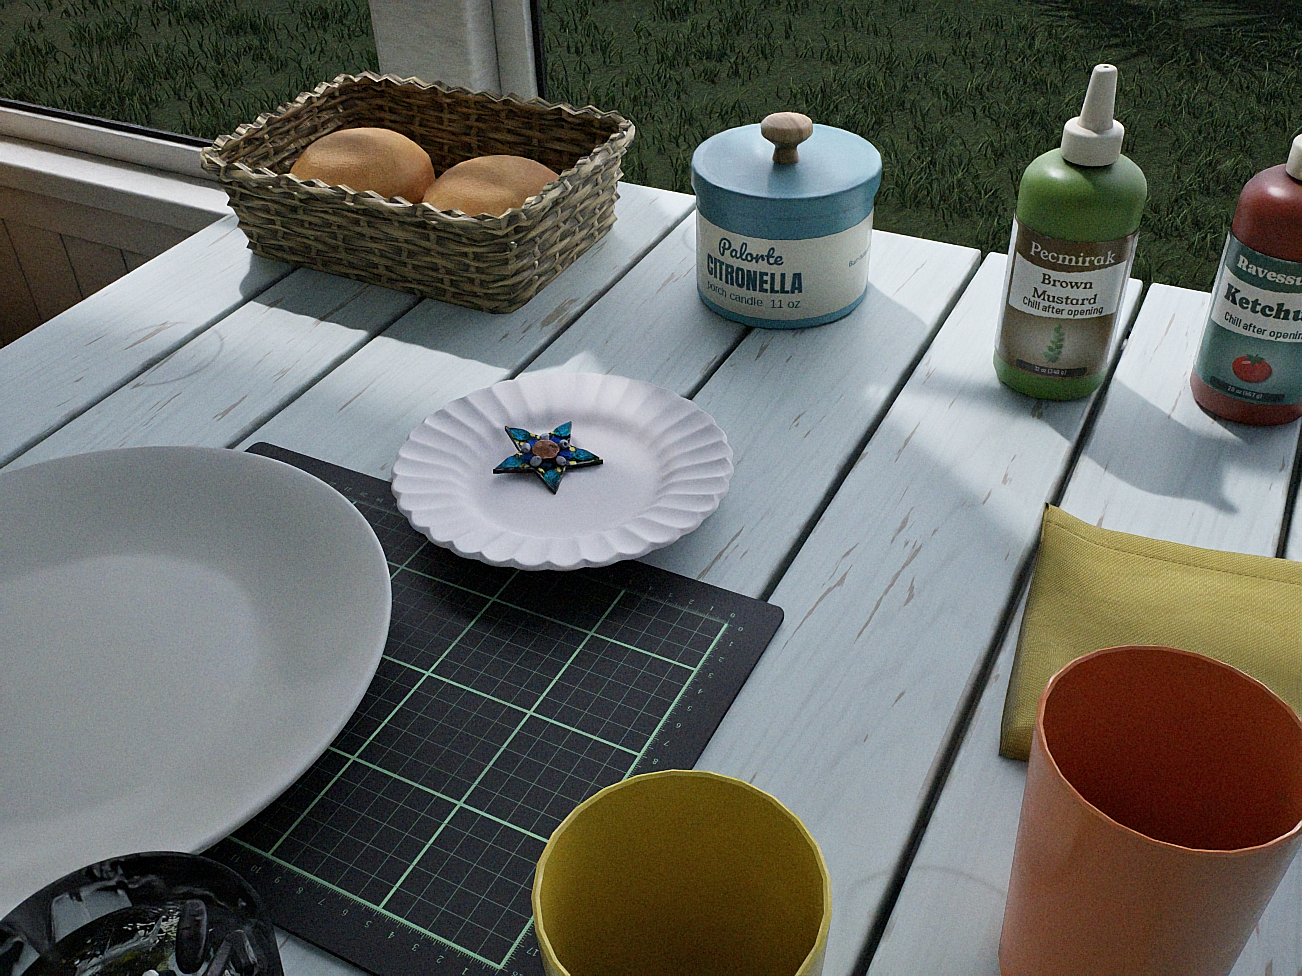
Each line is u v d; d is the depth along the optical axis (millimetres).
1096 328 640
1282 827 351
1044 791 342
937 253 805
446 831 462
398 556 585
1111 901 336
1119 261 619
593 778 479
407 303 780
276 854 456
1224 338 629
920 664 523
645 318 754
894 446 644
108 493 602
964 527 591
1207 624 529
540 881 313
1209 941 338
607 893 355
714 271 736
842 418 665
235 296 794
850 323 741
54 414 695
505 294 753
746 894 358
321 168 813
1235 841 378
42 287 1434
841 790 473
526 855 452
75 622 547
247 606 551
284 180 761
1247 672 507
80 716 504
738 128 761
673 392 654
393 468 603
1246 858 313
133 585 565
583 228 804
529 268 757
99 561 579
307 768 455
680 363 713
